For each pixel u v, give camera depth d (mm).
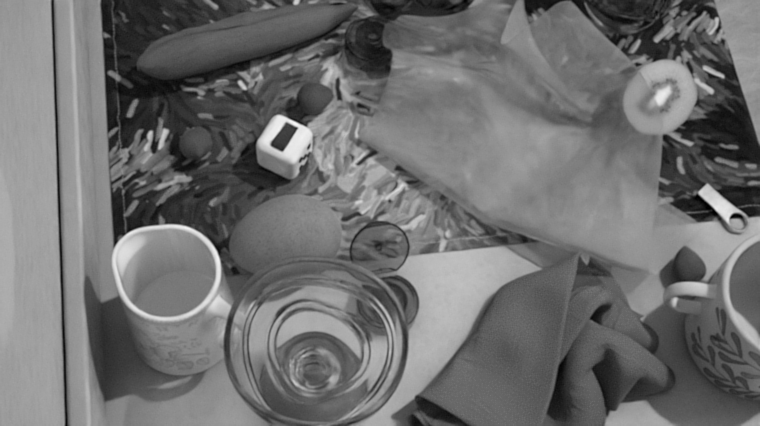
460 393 754
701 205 854
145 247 723
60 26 802
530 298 786
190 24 891
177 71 839
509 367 775
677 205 853
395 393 779
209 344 741
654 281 826
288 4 905
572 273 785
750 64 1995
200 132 826
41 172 703
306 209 766
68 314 714
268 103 866
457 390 754
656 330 811
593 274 809
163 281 793
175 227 708
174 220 821
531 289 788
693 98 853
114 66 871
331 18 875
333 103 870
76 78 789
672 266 832
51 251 708
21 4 697
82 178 764
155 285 791
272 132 815
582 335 762
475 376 773
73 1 815
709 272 832
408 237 827
